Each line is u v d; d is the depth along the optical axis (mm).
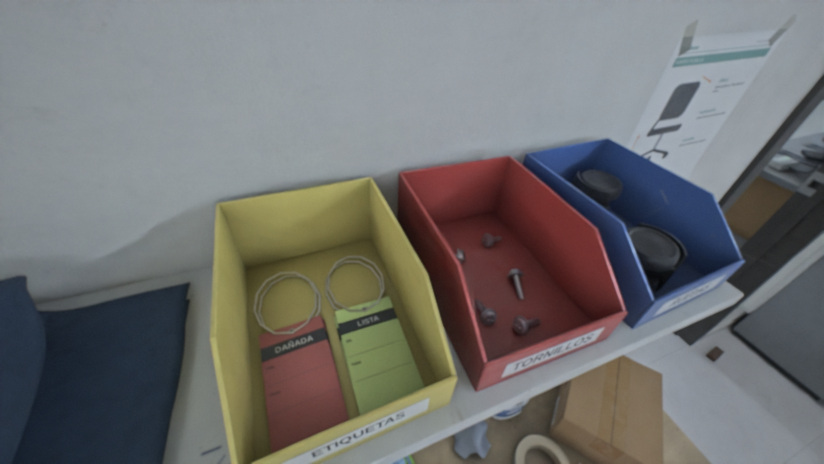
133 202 270
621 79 396
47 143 226
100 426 214
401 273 285
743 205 1778
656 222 395
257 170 293
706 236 351
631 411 692
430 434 231
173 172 267
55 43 199
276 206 299
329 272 323
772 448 1479
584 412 684
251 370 253
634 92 419
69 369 241
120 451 203
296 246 336
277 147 287
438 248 269
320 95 274
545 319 305
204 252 323
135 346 255
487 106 345
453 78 311
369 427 209
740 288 1568
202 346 269
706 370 1738
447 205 385
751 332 1828
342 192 318
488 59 313
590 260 293
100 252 284
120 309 277
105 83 218
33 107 212
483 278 338
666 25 372
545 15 308
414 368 259
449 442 714
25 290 238
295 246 335
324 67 262
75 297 296
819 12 463
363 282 324
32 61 200
